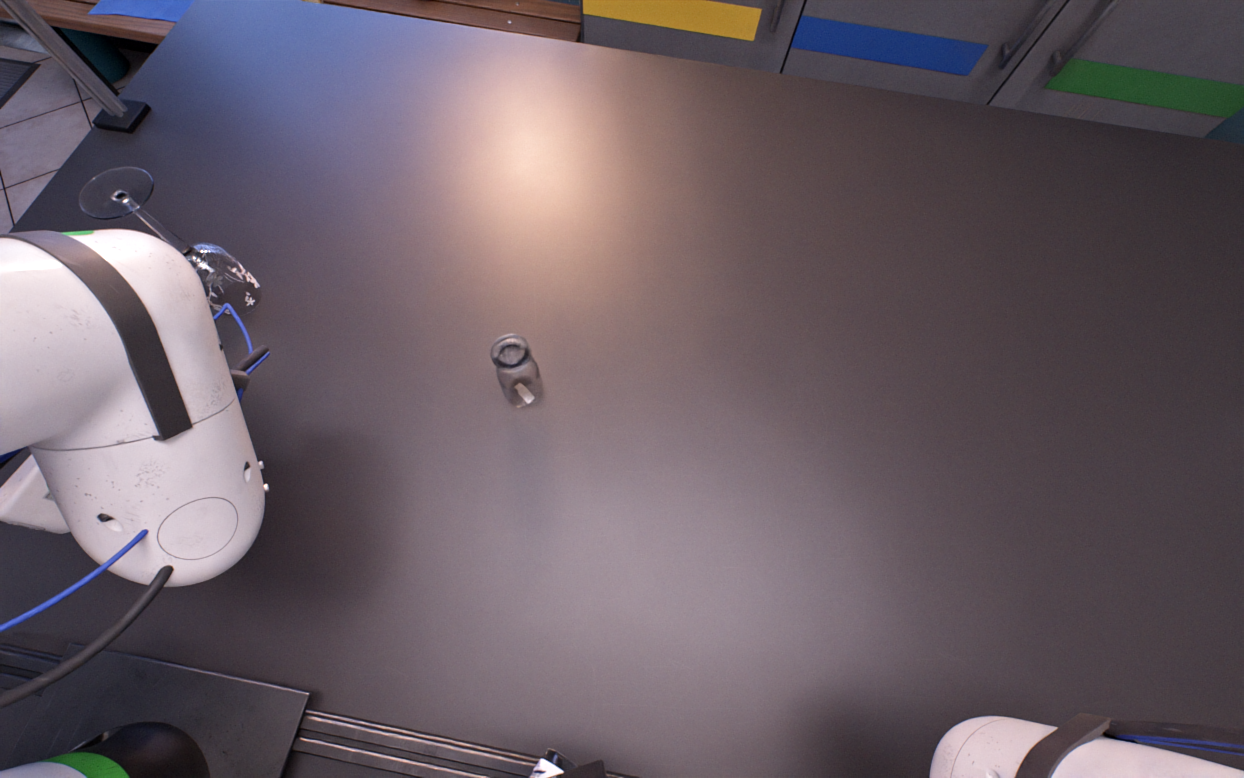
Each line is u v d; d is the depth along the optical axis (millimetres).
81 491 298
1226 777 237
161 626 551
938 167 842
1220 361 717
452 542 593
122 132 817
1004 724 342
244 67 882
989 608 583
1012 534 616
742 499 622
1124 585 598
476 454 634
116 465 297
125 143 808
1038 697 551
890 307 735
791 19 998
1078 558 608
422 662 545
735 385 680
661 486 626
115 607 557
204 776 467
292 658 543
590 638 559
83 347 260
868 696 546
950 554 605
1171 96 988
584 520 607
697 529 607
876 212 801
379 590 571
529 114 859
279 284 718
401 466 625
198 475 326
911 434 661
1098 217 811
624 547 597
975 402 681
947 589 590
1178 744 287
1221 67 930
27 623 548
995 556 606
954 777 330
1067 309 742
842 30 997
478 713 529
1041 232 796
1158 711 549
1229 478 652
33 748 477
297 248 742
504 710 531
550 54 918
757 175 823
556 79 894
